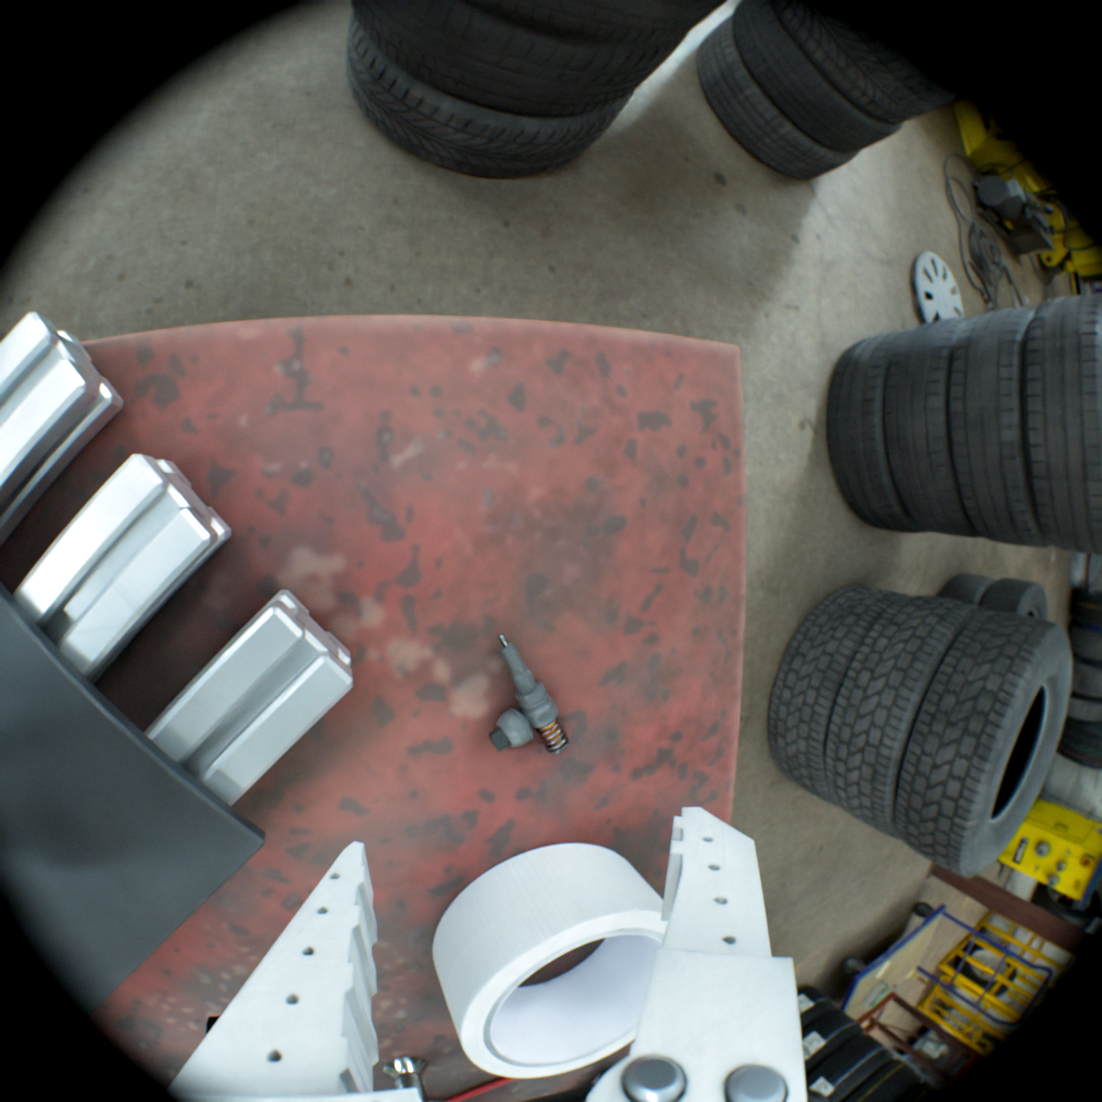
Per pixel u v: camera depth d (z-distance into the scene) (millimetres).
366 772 165
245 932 153
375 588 158
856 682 1210
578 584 185
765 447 1339
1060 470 801
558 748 185
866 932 2222
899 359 1175
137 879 105
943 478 1123
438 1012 192
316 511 147
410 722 169
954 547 1865
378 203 866
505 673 180
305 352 138
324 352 140
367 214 863
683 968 51
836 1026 1729
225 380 130
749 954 62
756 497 1350
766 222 1240
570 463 177
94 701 98
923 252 1573
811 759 1335
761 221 1233
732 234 1200
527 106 702
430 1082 198
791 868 1733
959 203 1688
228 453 134
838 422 1367
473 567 169
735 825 1539
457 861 184
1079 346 704
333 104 775
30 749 90
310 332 137
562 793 197
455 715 175
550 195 998
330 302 873
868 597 1416
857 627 1319
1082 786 3040
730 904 74
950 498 1140
